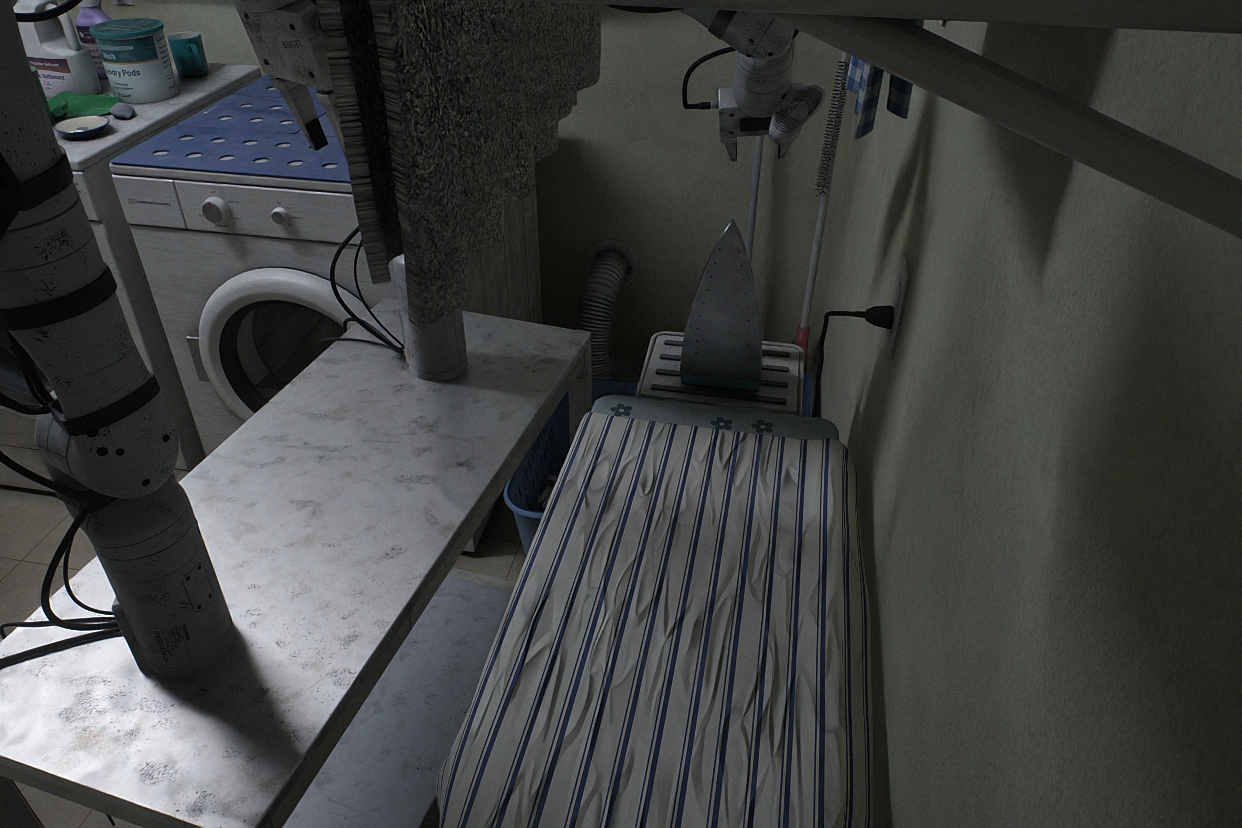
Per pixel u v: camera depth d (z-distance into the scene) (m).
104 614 0.936
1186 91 0.376
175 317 2.021
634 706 0.876
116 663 0.961
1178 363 0.355
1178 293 0.362
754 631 0.952
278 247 1.861
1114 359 0.420
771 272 2.639
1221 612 0.303
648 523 1.088
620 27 2.329
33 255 0.665
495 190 0.347
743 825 0.777
